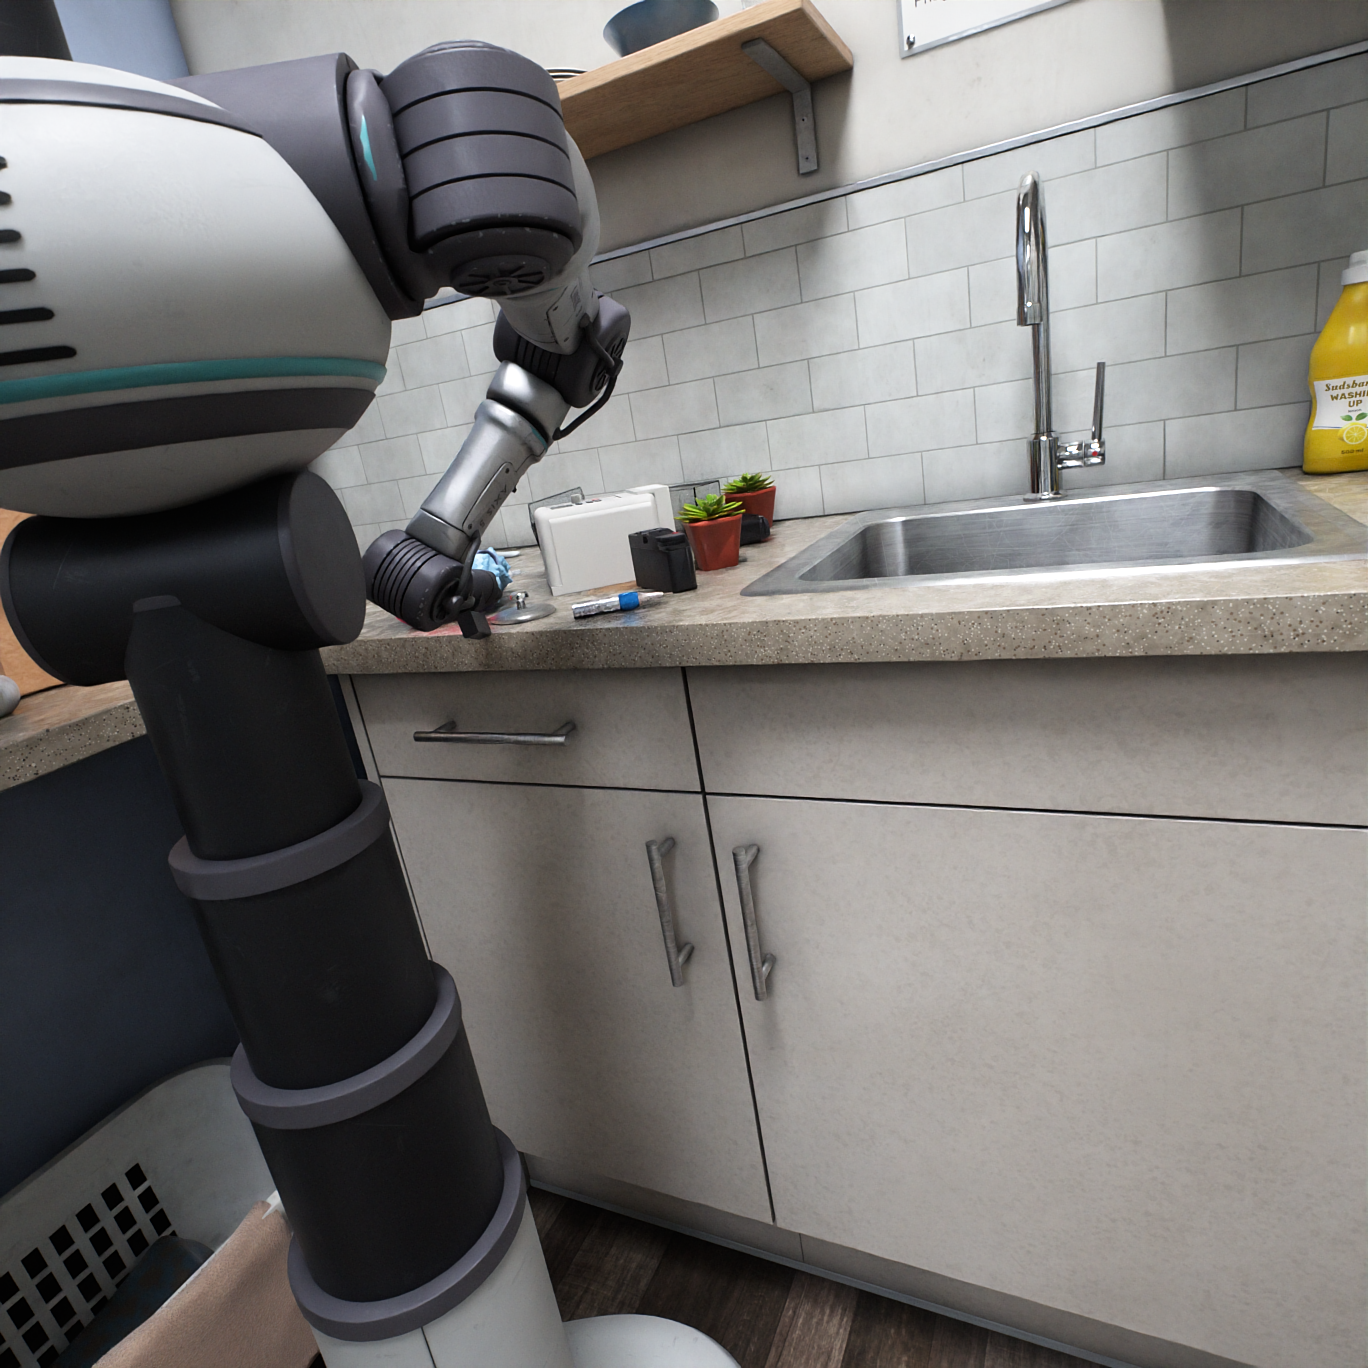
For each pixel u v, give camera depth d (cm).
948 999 79.7
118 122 30.5
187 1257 116.6
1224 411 102.7
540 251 40.1
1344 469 92.6
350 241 37.3
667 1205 117.9
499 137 37.1
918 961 79.7
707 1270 112.5
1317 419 92.9
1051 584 66.2
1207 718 62.2
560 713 87.9
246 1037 46.9
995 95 102.2
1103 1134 77.6
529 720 90.0
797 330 120.3
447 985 54.1
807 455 125.7
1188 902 67.3
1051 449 104.4
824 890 81.5
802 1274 109.9
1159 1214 77.9
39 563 39.5
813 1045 88.6
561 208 39.2
